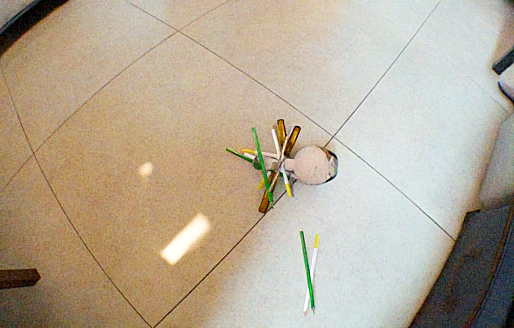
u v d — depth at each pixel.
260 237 0.469
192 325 0.404
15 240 0.448
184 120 0.566
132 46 0.670
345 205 0.492
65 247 0.451
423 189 0.502
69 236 0.461
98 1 0.794
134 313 0.408
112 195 0.498
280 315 0.413
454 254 0.421
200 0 0.752
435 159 0.530
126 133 0.555
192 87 0.602
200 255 0.456
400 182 0.509
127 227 0.473
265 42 0.663
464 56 0.682
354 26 0.702
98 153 0.536
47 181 0.510
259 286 0.435
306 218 0.483
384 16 0.735
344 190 0.503
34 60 0.680
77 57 0.666
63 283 0.421
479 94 0.616
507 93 0.611
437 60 0.662
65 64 0.657
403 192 0.500
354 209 0.488
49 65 0.662
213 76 0.615
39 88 0.624
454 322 0.293
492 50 0.715
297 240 0.467
